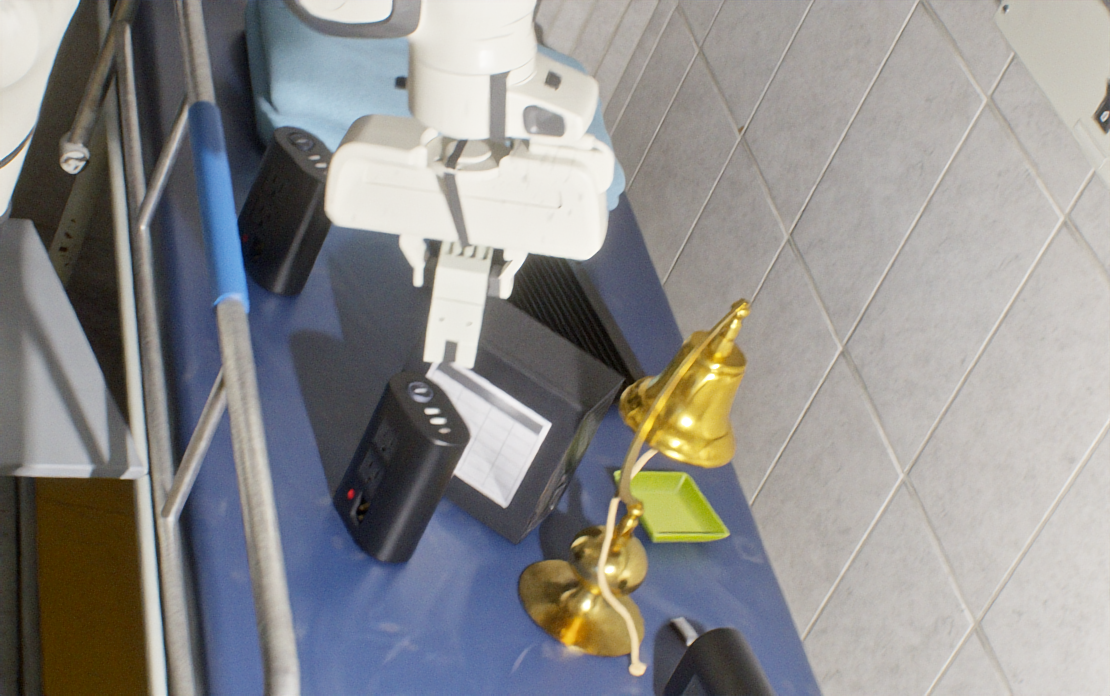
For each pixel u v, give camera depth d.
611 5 3.020
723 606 2.090
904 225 2.314
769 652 2.064
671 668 1.984
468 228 1.689
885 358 2.290
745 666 1.863
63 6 1.698
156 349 1.946
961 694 2.047
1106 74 1.906
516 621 1.952
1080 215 2.045
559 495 2.066
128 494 2.766
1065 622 1.935
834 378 2.372
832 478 2.331
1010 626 2.003
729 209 2.677
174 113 2.399
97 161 2.632
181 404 2.017
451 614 1.922
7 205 1.865
